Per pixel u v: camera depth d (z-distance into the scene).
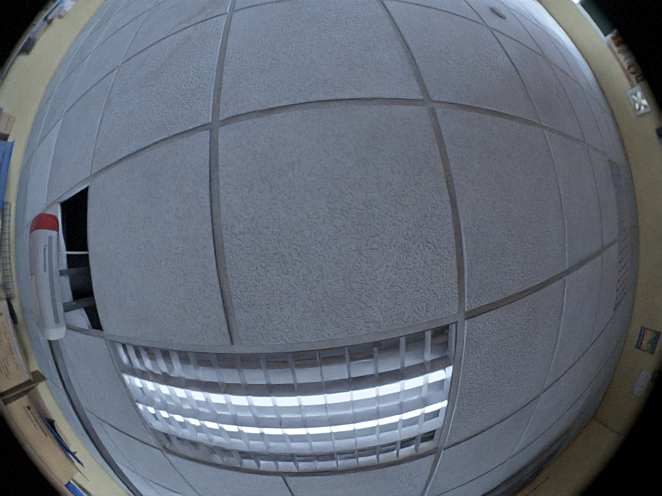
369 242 0.483
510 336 0.483
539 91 0.483
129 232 0.483
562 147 0.483
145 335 0.483
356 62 0.483
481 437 0.483
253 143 0.483
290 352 0.491
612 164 0.514
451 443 0.483
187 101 0.483
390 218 0.483
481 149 0.483
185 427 0.577
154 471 0.483
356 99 0.489
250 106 0.483
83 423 0.259
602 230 0.483
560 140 0.483
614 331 0.483
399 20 0.483
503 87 0.483
